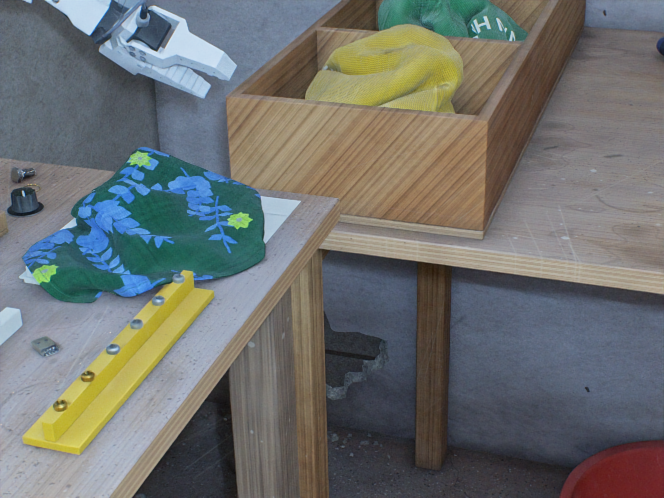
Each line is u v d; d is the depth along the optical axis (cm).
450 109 117.9
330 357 213.5
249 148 111.9
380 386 210.8
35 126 164.5
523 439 205.8
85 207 94.8
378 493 200.1
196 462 209.0
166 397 75.7
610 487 186.2
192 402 76.9
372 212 110.7
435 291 188.8
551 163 124.1
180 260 91.7
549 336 194.9
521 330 196.1
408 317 202.3
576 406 199.3
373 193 109.7
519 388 201.4
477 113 127.6
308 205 101.7
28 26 159.6
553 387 199.1
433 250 108.2
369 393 212.3
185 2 189.0
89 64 176.7
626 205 114.3
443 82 115.4
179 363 79.3
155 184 101.9
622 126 133.3
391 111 105.5
